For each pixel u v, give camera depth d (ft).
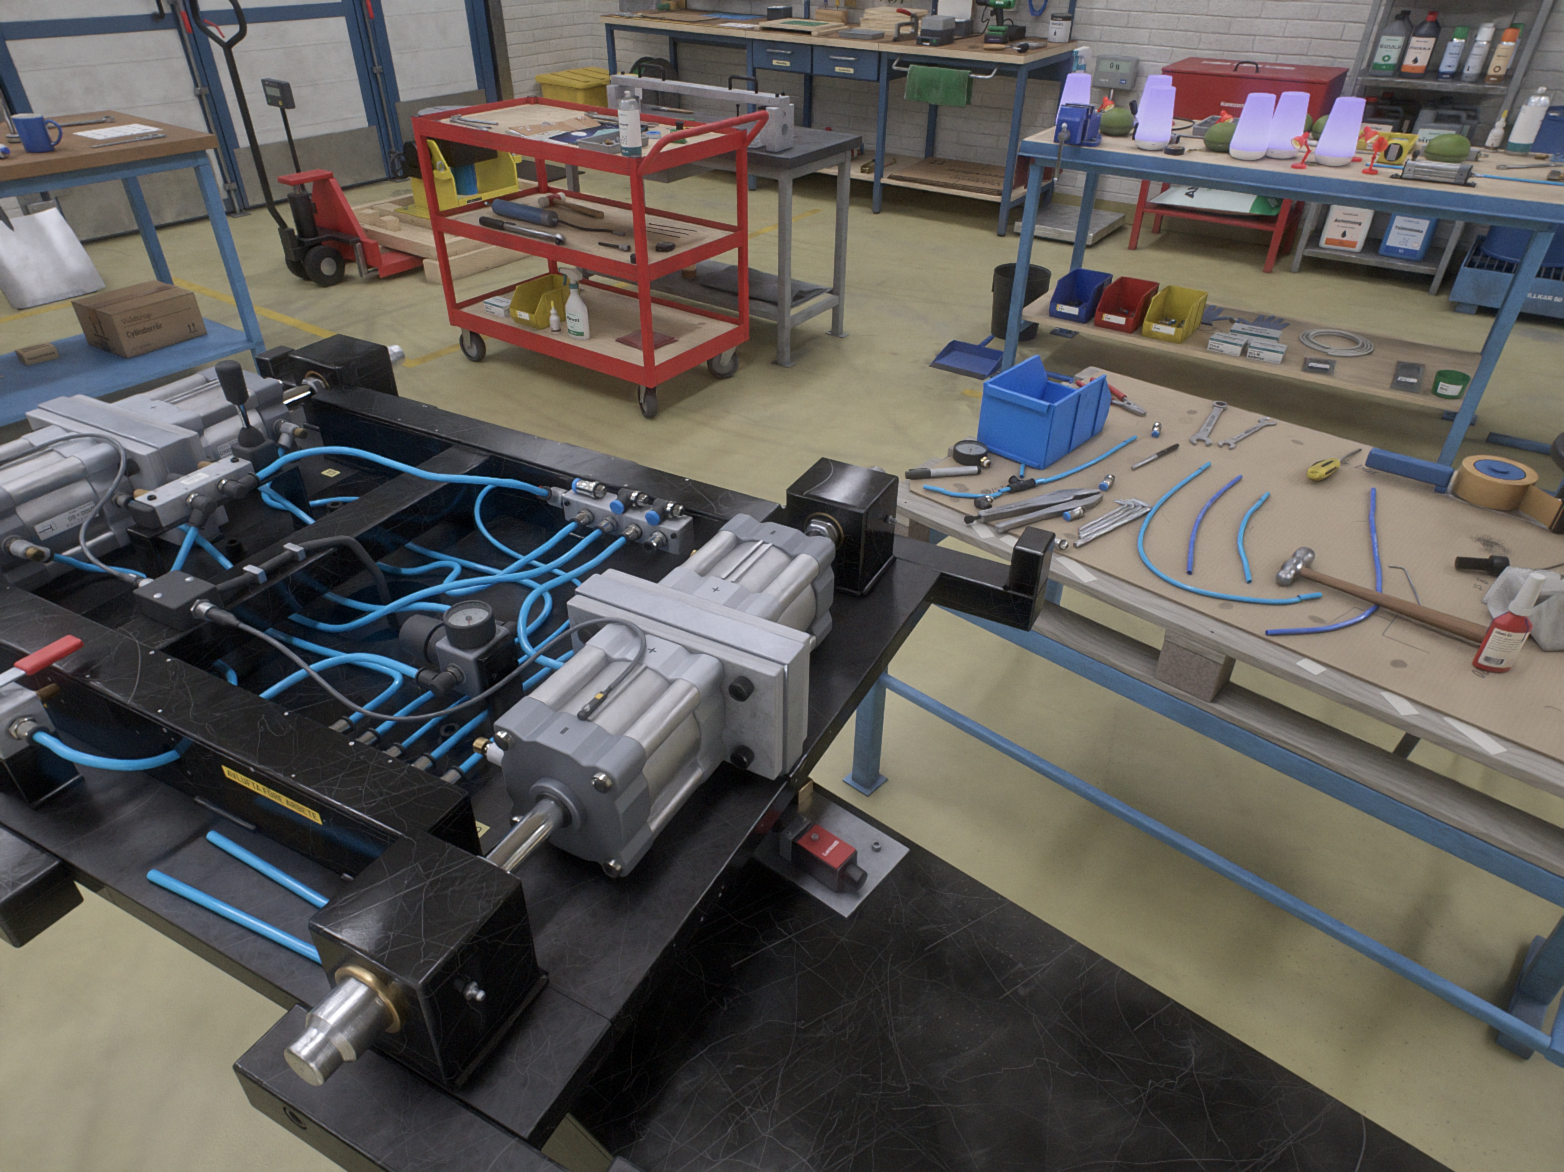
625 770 2.346
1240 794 7.142
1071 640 5.335
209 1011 5.715
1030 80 19.288
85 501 3.594
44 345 11.829
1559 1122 5.305
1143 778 7.257
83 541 3.244
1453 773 7.347
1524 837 4.261
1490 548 5.411
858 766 7.066
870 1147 2.411
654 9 22.493
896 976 2.784
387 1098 2.106
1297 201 17.360
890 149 21.511
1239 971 5.978
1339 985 5.917
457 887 2.109
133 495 3.464
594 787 2.341
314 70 19.547
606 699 2.531
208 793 2.722
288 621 3.454
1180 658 4.929
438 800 2.397
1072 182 19.687
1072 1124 2.463
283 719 2.626
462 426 4.060
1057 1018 2.689
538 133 11.541
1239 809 7.026
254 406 4.058
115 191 17.469
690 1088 2.523
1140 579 5.137
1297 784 7.231
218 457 3.985
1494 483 5.654
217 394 4.037
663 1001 2.716
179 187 18.250
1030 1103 2.502
